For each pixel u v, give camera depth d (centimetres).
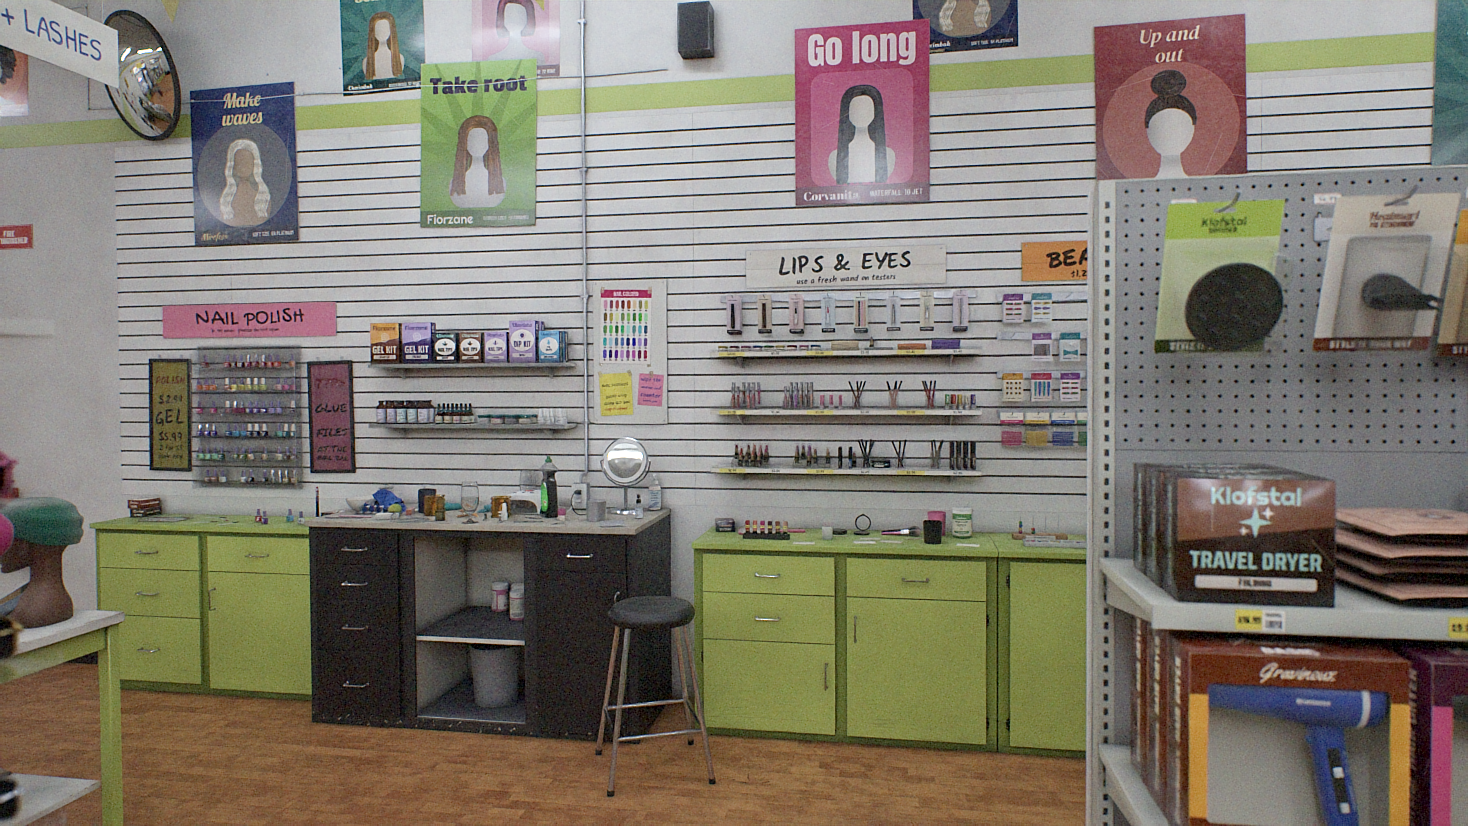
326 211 460.5
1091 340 166.0
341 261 458.3
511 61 439.0
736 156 421.4
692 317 426.8
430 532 391.5
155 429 479.1
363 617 395.9
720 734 386.8
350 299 457.9
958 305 396.0
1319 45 376.8
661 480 431.3
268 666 432.4
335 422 460.4
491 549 446.4
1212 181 155.6
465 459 448.8
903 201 408.4
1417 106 371.1
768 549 378.0
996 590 365.2
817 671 376.8
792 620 378.1
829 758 361.7
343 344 459.1
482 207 443.4
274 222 463.6
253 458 466.7
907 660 370.1
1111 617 160.1
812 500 418.8
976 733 365.9
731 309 412.5
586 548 377.1
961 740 367.0
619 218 432.0
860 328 403.8
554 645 380.6
